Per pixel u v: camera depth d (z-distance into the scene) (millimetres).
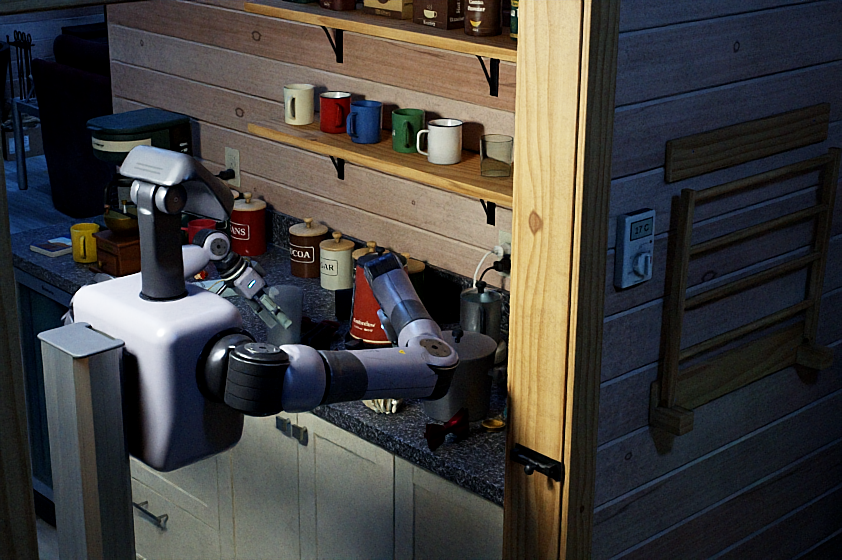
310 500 3247
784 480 2949
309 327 3480
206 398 2283
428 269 3674
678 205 2457
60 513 2353
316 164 3967
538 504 2471
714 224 2546
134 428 2318
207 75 4270
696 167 2435
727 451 2766
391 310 2565
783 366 2797
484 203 3456
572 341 2332
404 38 3250
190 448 2302
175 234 2322
